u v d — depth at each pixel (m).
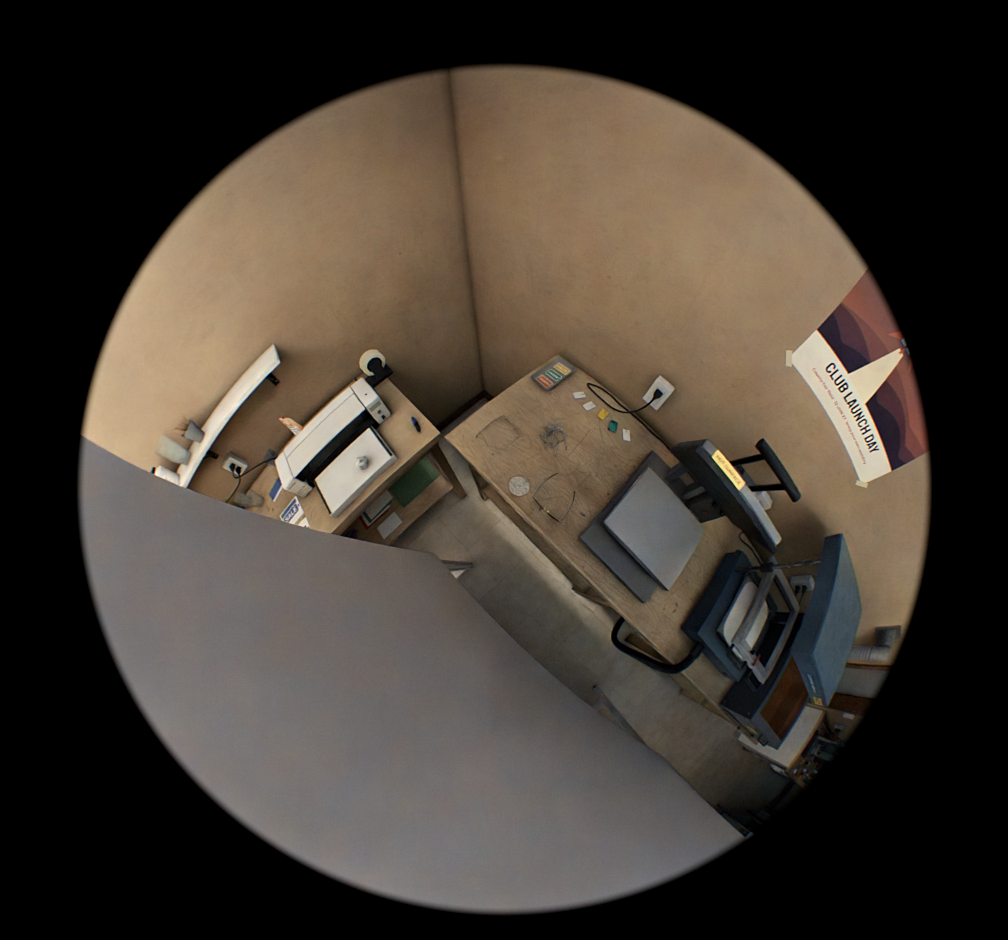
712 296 0.358
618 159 0.184
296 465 0.710
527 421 0.891
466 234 0.730
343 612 0.192
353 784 0.052
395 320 0.914
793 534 0.505
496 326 1.178
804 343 0.217
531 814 0.090
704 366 0.532
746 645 0.400
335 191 0.262
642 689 1.276
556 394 0.929
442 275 0.869
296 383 0.758
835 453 0.259
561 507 0.794
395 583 0.357
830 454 0.277
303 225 0.299
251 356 0.508
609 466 0.835
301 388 0.796
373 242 0.533
